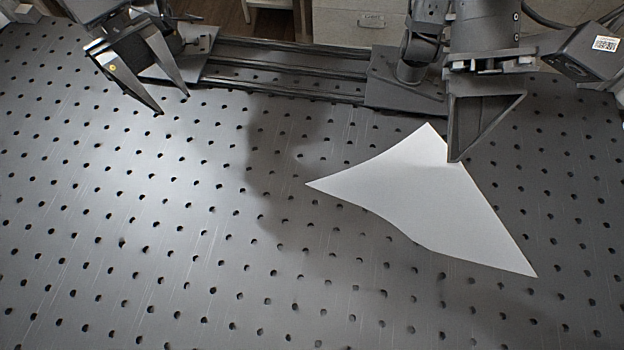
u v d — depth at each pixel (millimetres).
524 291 606
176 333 591
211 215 686
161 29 755
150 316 605
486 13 309
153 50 481
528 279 614
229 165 736
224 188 712
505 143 740
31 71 874
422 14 619
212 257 648
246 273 633
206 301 613
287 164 733
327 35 1492
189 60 840
